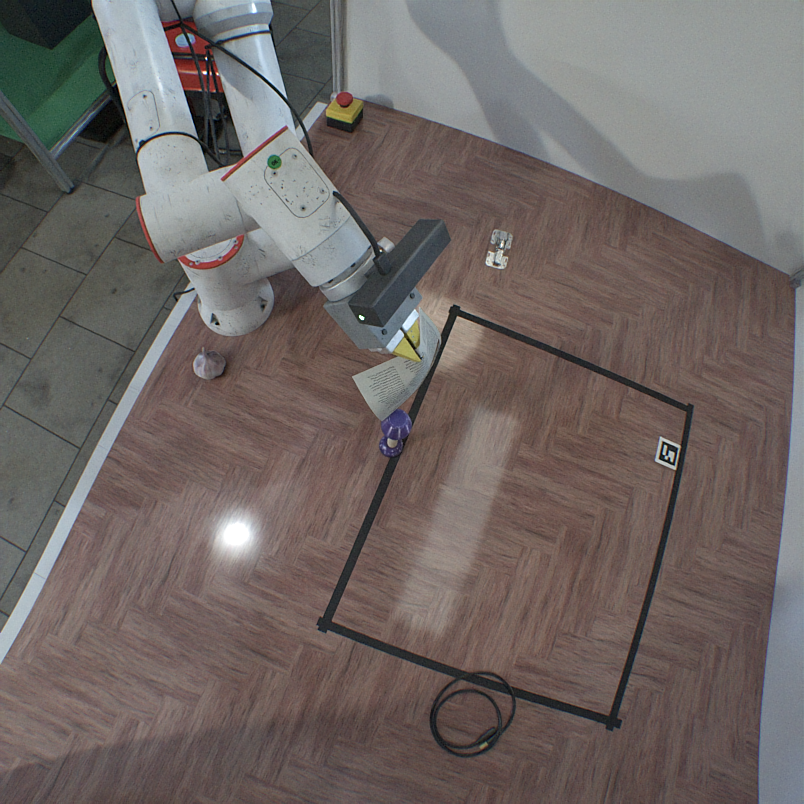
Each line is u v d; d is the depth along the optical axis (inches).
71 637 27.83
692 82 31.05
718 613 31.19
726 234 41.67
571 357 37.02
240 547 30.84
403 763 27.00
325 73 86.81
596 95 35.28
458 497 32.97
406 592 30.69
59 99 69.34
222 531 31.08
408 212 40.41
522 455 34.23
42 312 66.33
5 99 56.90
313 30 91.74
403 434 28.29
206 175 18.95
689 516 33.49
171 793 25.41
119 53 19.22
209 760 26.19
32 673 26.90
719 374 37.68
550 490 33.53
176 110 19.33
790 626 29.48
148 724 26.57
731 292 40.70
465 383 35.69
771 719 28.26
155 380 34.10
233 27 22.72
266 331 35.95
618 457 34.65
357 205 40.31
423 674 29.00
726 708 29.04
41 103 68.83
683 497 33.95
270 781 26.08
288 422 33.84
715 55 28.96
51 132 66.85
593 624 30.60
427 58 38.13
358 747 27.17
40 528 56.34
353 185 41.03
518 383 35.99
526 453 34.29
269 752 26.66
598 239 41.14
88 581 29.13
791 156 32.61
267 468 32.69
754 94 30.04
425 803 26.24
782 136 31.66
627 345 37.80
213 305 32.53
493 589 31.08
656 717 28.64
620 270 40.22
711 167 36.36
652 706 28.87
